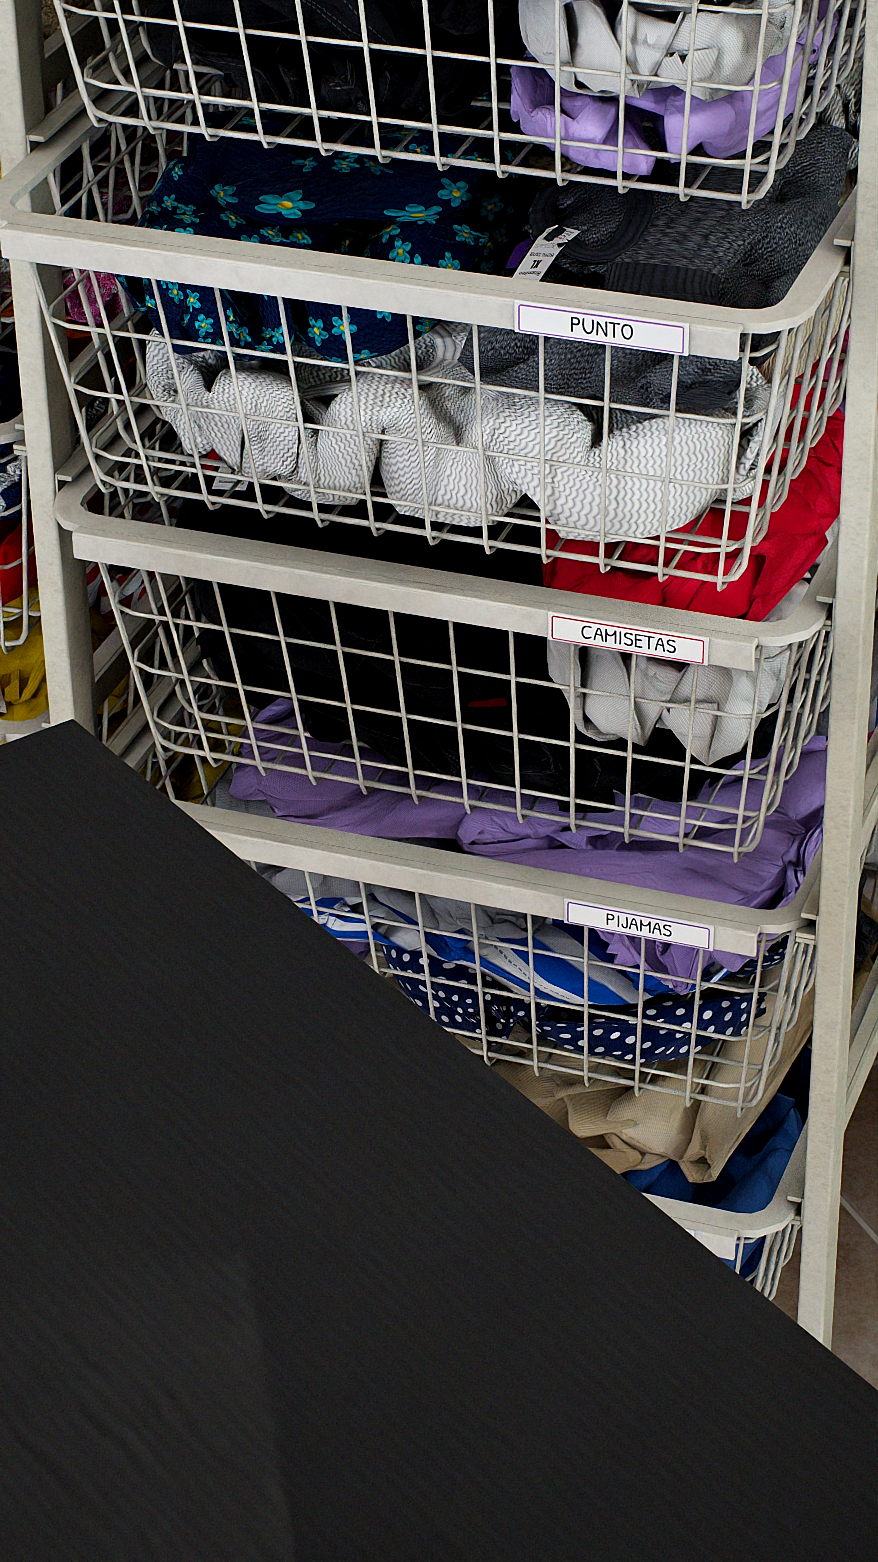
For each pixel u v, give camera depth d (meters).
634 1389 1.120
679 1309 1.151
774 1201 1.895
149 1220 1.193
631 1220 1.189
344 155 1.746
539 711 1.830
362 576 1.725
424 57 1.628
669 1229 1.185
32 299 1.750
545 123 1.591
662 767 1.800
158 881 1.364
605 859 1.856
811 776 1.964
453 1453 1.097
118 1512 1.078
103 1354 1.138
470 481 1.674
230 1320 1.150
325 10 1.589
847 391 1.622
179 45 1.639
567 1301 1.155
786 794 1.948
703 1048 2.015
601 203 1.702
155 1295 1.161
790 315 1.536
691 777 1.815
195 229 1.674
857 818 1.757
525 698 1.840
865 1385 1.119
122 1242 1.184
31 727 1.962
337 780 1.868
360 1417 1.111
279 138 1.647
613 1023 1.917
